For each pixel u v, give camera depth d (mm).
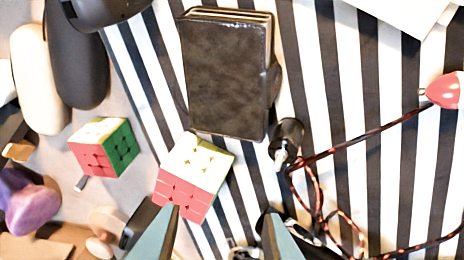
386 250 376
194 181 316
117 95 440
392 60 257
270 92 273
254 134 298
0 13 419
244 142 346
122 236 492
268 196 381
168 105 346
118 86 430
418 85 262
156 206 525
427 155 294
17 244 644
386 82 268
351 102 287
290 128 297
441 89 234
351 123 298
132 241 496
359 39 256
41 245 626
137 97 352
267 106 279
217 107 293
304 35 267
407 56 252
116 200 579
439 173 301
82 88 399
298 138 295
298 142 293
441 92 235
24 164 604
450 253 352
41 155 571
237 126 299
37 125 462
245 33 248
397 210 338
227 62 266
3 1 406
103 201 593
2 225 2330
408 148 295
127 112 452
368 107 285
